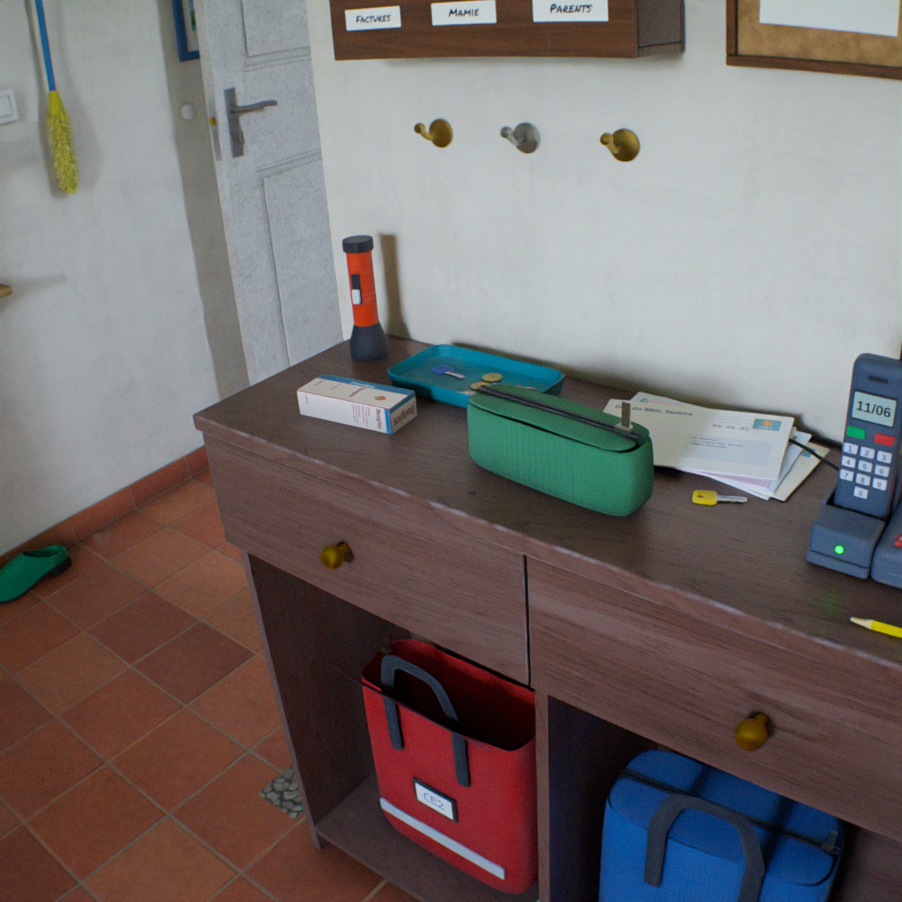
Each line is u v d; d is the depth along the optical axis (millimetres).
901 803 659
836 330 862
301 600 1276
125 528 2413
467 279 1133
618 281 998
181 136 2324
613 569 746
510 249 1072
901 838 672
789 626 661
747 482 833
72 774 1618
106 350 2314
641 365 1026
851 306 841
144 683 1851
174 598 2118
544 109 962
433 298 1182
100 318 2275
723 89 829
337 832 1413
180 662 1909
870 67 716
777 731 712
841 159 787
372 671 1311
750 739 689
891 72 706
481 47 851
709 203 891
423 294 1190
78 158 2097
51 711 1778
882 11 691
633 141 908
